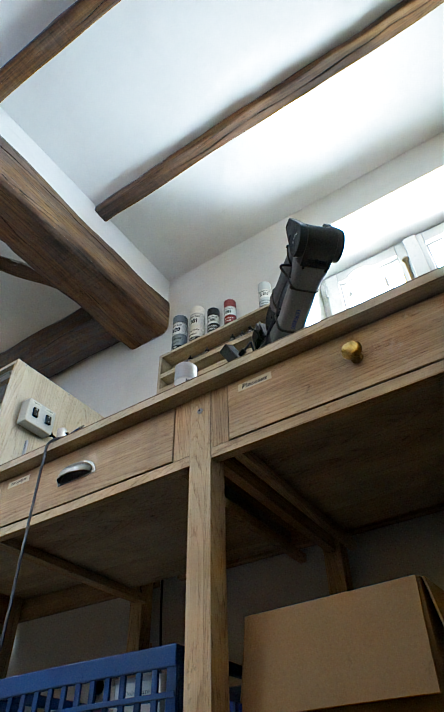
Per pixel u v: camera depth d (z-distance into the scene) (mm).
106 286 2144
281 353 938
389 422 889
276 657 714
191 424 989
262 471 954
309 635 706
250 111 1947
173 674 783
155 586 1589
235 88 1924
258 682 706
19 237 1964
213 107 1972
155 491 1047
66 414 1635
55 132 2026
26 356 2536
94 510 1100
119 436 1090
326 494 1072
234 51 1831
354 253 2235
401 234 2170
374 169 2168
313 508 1087
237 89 1927
